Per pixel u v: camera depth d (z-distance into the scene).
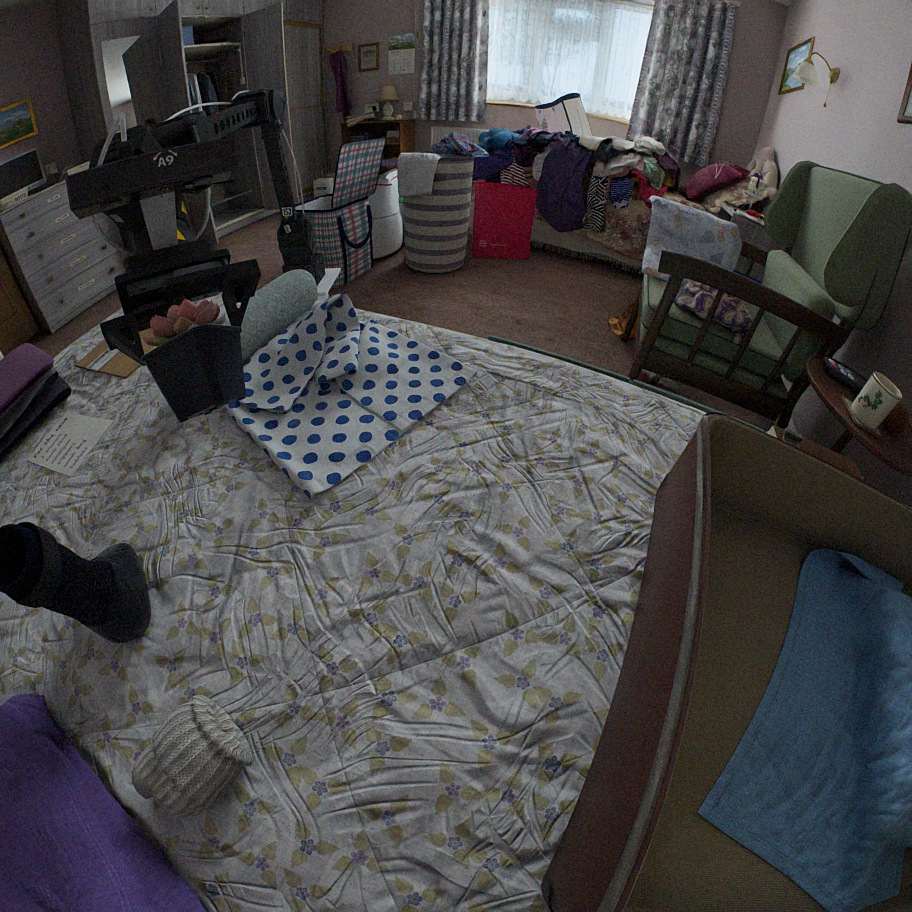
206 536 0.326
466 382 0.489
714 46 1.428
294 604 0.294
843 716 0.203
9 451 0.372
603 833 0.140
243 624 0.277
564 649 0.280
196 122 0.238
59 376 0.462
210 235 2.318
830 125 0.899
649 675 0.206
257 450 0.403
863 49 0.479
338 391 0.470
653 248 1.197
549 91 2.328
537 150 1.934
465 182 1.693
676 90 1.815
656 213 1.156
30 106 0.931
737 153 2.022
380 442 0.415
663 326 1.006
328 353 0.491
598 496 0.381
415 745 0.228
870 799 0.126
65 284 1.683
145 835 0.141
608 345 1.626
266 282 1.969
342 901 0.145
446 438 0.427
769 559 0.323
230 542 0.325
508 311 1.767
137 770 0.156
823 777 0.171
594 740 0.231
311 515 0.353
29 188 1.236
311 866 0.160
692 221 1.120
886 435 0.514
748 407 0.991
